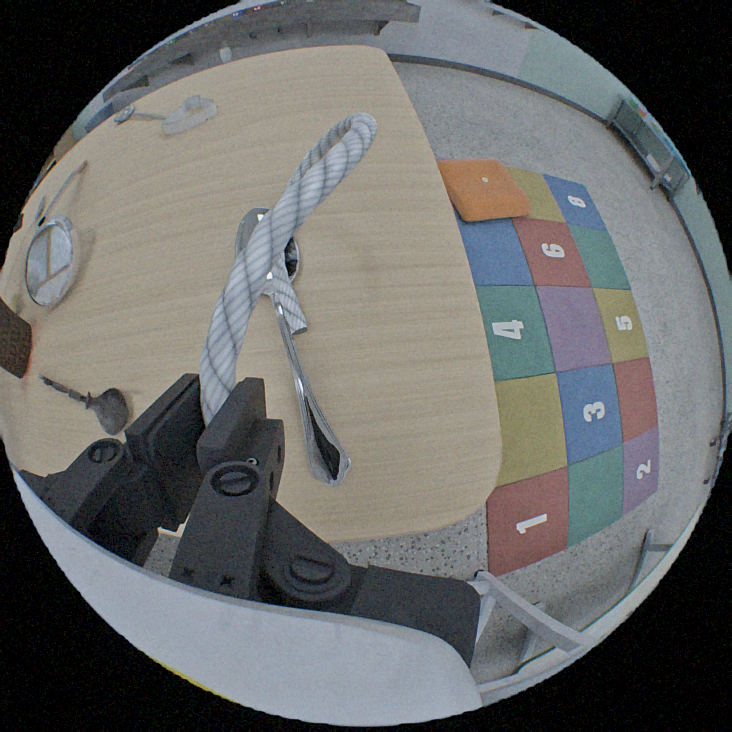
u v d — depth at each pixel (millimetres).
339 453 194
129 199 245
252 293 84
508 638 695
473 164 1101
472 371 215
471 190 1052
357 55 347
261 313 218
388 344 217
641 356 1008
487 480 196
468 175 1085
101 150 281
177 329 211
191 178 252
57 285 192
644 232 1249
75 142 1092
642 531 802
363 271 230
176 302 217
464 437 203
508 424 908
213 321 81
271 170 255
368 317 221
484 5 663
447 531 824
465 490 194
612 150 1509
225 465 56
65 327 205
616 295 1074
